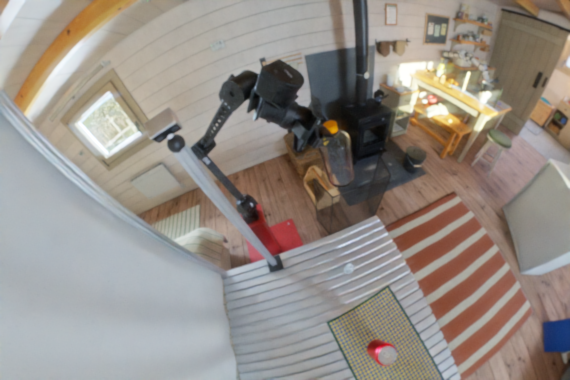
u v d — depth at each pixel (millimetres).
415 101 1678
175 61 1180
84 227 224
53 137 1130
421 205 1376
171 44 1057
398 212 1418
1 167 84
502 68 1081
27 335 66
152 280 354
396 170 1683
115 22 600
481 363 463
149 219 2316
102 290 219
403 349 372
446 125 1327
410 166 1549
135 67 1085
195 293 499
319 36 1261
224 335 524
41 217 145
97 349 151
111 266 259
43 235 143
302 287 607
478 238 982
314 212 1680
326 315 524
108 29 619
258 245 498
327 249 669
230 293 670
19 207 110
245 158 2231
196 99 1512
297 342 501
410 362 337
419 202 1399
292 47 1321
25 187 123
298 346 483
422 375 294
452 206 1243
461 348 611
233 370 454
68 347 111
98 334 166
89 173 1659
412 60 1483
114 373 151
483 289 756
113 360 165
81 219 222
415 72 1615
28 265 107
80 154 1422
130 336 221
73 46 427
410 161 1506
